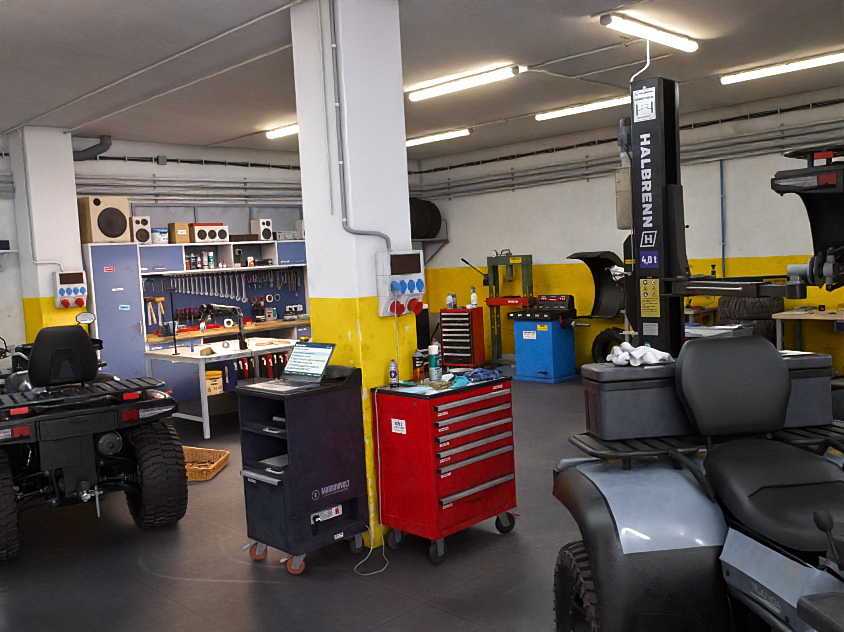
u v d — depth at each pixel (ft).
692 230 30.966
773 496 7.626
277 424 14.589
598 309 33.771
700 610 7.668
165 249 30.038
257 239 33.086
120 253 27.939
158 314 30.996
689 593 7.691
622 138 19.167
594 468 9.248
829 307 27.671
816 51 21.498
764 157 28.753
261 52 18.563
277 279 34.832
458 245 39.801
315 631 11.858
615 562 7.803
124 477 16.794
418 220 38.056
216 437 25.659
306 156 15.331
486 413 14.672
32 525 17.622
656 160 18.505
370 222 14.857
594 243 34.172
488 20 16.974
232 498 18.850
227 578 14.046
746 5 16.891
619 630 7.641
